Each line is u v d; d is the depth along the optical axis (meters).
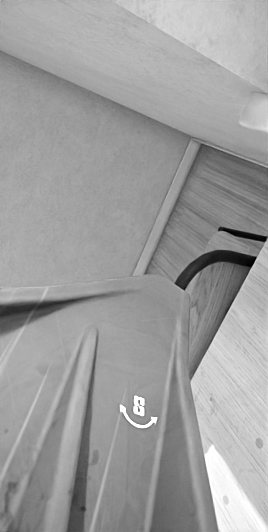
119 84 0.838
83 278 2.218
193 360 0.723
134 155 1.994
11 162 1.787
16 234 1.952
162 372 0.083
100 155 1.928
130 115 1.892
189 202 2.088
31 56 1.128
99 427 0.067
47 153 1.828
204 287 0.676
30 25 0.524
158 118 1.645
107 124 1.871
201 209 1.987
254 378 0.589
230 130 0.817
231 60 0.308
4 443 0.057
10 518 0.052
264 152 1.032
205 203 1.968
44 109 1.737
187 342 0.091
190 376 0.742
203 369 0.688
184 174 2.140
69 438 0.053
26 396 0.063
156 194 2.145
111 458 0.065
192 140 2.064
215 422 0.640
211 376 0.668
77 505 0.058
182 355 0.087
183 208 2.126
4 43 1.064
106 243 2.169
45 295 0.073
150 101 0.940
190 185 2.109
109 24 0.327
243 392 0.602
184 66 0.368
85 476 0.061
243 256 0.690
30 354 0.068
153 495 0.065
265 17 0.302
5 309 0.066
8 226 1.918
